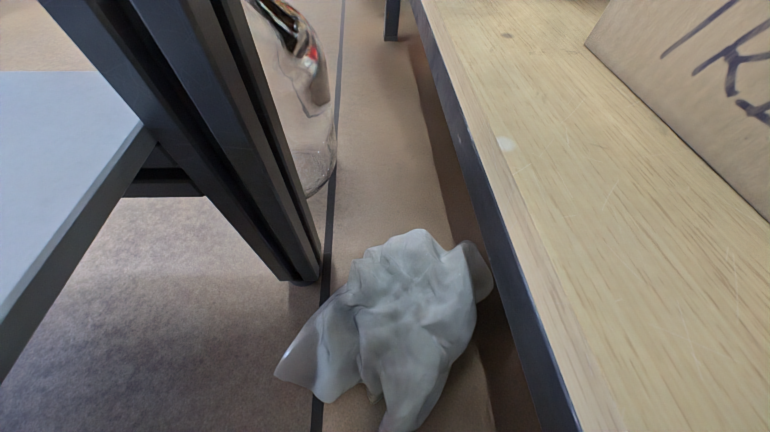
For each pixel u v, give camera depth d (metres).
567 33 0.191
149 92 0.098
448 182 0.391
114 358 0.260
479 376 0.254
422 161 0.416
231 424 0.232
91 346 0.266
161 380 0.250
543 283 0.095
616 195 0.107
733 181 0.108
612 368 0.073
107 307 0.288
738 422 0.066
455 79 0.179
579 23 0.201
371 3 0.783
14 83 0.127
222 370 0.255
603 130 0.130
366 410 0.238
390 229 0.345
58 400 0.241
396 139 0.444
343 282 0.305
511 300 0.115
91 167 0.096
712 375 0.072
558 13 0.211
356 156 0.421
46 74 0.131
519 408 0.240
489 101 0.143
